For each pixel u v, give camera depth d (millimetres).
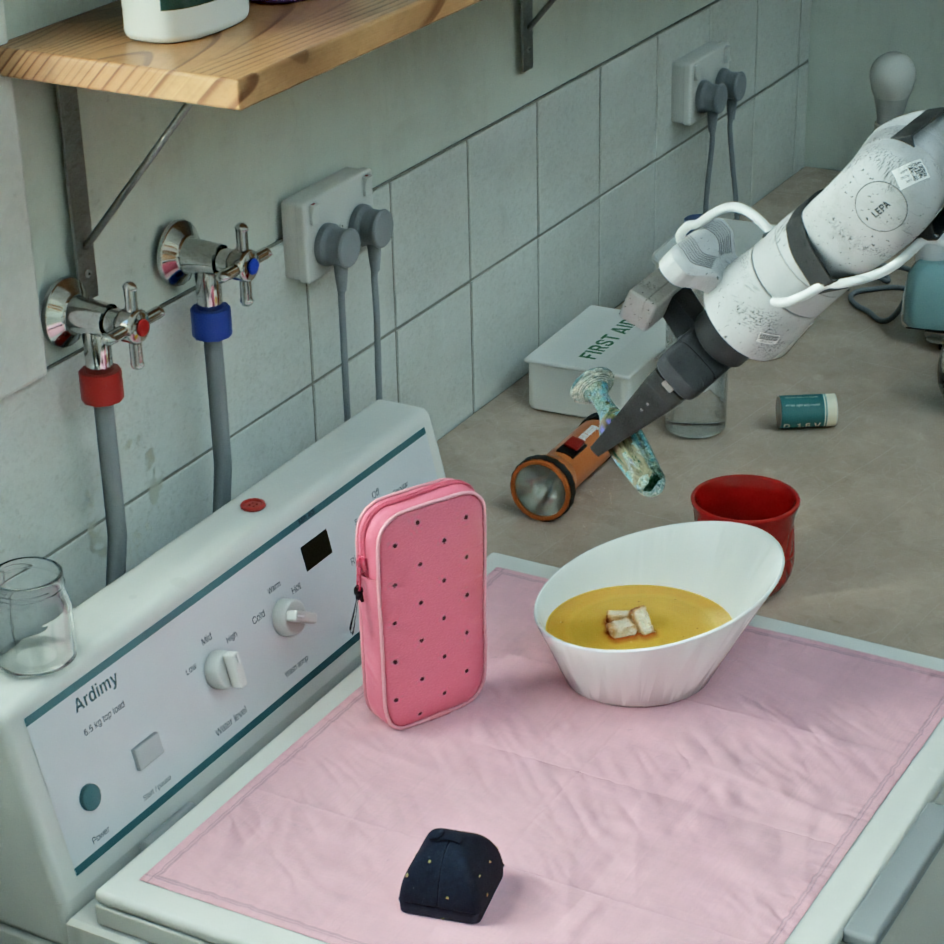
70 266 1742
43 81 1583
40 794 1578
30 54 1578
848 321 2590
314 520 1853
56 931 1614
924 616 1964
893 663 1831
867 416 2349
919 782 1675
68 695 1603
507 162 2335
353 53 1613
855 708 1770
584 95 2461
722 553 1840
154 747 1674
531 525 2143
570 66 2429
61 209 1718
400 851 1612
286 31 1608
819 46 3031
